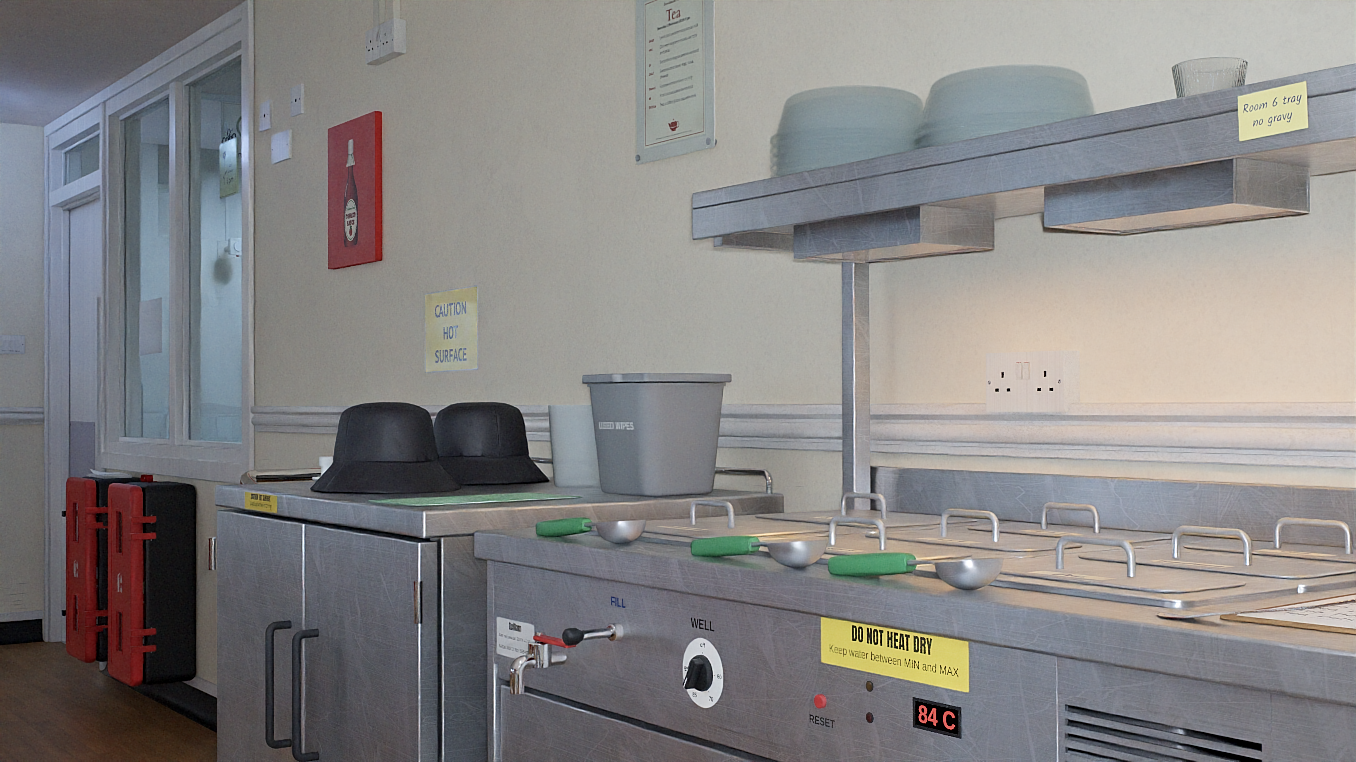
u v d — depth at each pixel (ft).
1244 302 6.378
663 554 5.703
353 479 8.635
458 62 12.182
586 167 10.607
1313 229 6.123
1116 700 4.032
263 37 15.731
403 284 12.996
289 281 15.123
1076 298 7.100
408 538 7.425
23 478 22.974
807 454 8.668
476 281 11.922
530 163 11.241
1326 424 6.032
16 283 22.948
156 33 17.424
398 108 13.087
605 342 10.401
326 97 14.374
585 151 10.618
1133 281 6.838
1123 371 6.881
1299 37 6.176
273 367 15.472
